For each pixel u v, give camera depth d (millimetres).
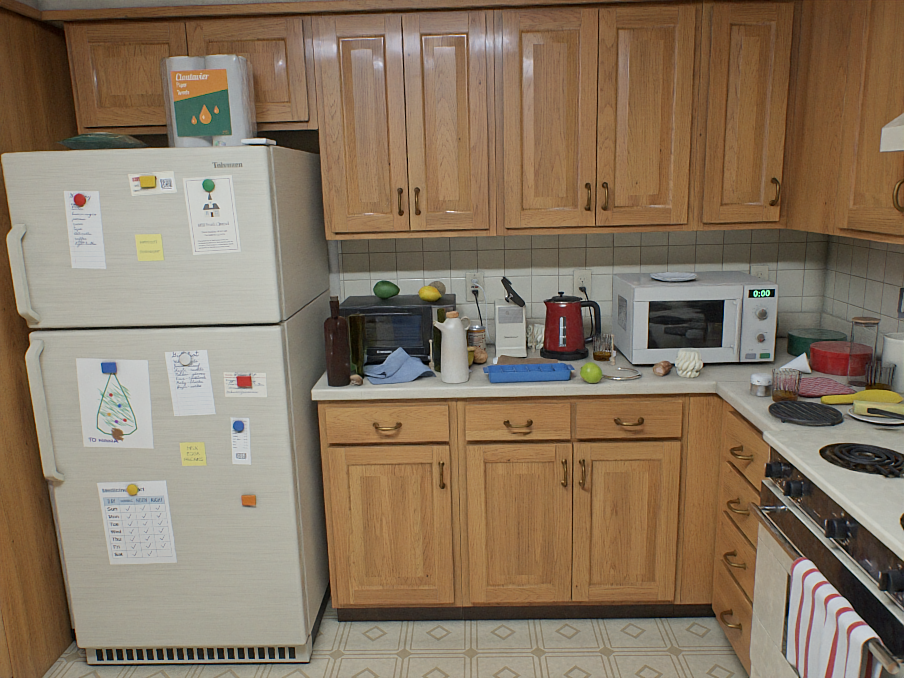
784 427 1854
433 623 2587
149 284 2068
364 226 2511
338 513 2416
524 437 2345
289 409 2176
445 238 2830
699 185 2478
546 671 2317
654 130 2423
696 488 2393
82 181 2009
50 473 2142
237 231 2030
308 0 2347
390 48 2383
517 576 2456
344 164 2468
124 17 2359
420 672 2328
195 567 2260
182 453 2177
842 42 2101
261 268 2052
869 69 1931
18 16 2305
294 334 2256
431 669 2341
